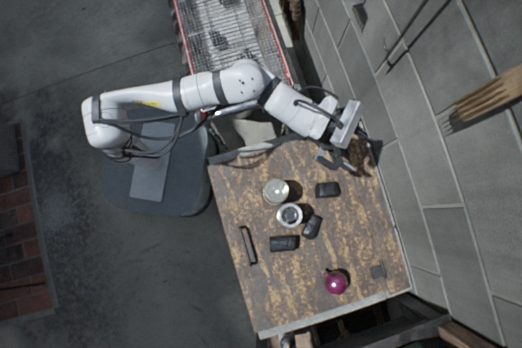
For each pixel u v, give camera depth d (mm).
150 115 1306
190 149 1285
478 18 412
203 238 1530
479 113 419
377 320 1250
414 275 919
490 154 474
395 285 917
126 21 1699
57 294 1486
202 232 1534
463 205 594
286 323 902
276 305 909
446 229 674
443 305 767
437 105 586
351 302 909
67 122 1614
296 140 983
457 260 655
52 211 1546
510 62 382
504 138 434
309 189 957
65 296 1485
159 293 1491
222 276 1504
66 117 1618
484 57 428
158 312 1478
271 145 981
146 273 1505
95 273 1503
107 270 1505
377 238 937
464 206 591
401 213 908
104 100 559
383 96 822
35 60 1670
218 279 1502
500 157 453
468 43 448
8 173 1528
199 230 1535
